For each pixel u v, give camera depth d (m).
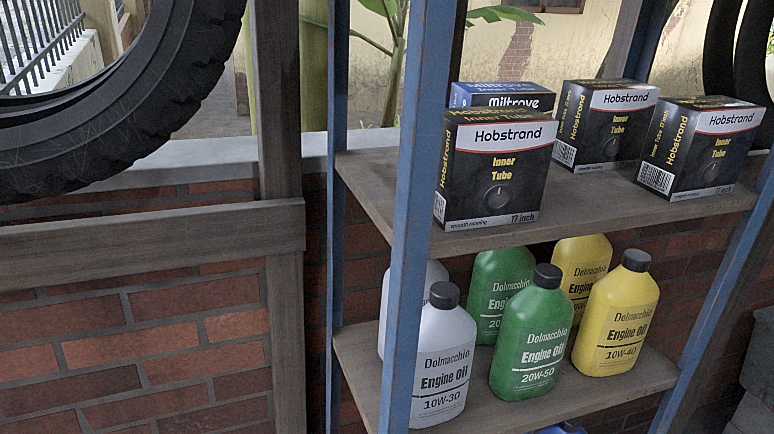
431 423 0.738
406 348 0.586
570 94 0.722
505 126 0.521
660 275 1.392
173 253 0.766
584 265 0.895
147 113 0.484
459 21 0.878
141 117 0.484
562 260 0.899
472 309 0.881
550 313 0.727
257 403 1.083
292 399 1.026
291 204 0.799
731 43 0.903
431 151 0.477
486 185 0.548
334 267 0.864
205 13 0.463
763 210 0.715
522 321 0.722
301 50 2.088
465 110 0.556
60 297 0.829
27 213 0.753
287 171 0.797
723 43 0.893
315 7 1.986
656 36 0.853
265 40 0.698
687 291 1.474
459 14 0.872
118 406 0.961
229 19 0.487
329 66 0.698
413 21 0.433
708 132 0.632
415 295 0.553
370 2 1.969
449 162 0.529
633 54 0.882
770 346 1.518
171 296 0.896
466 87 0.652
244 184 0.849
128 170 0.771
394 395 0.616
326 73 2.119
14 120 0.507
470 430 0.742
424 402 0.711
